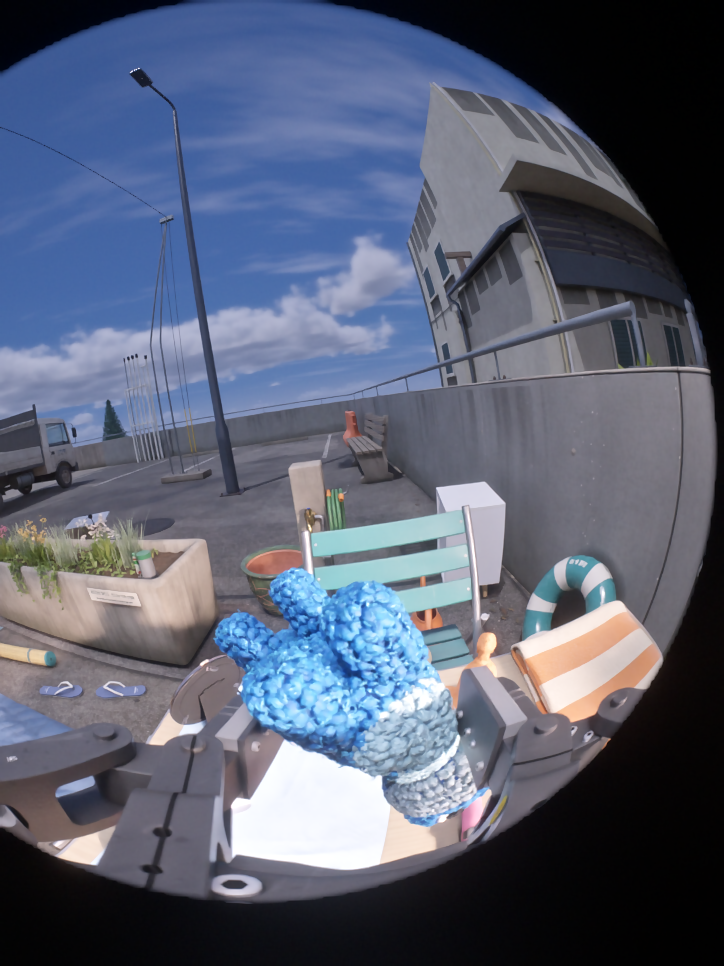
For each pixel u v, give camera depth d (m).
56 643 1.507
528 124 2.049
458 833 0.079
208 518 3.860
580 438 0.821
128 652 1.364
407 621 0.064
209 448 13.323
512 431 1.370
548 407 1.018
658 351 2.245
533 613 0.871
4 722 0.767
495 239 3.347
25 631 1.605
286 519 3.359
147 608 1.253
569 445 0.898
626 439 0.556
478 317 5.512
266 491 4.750
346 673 0.068
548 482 1.073
